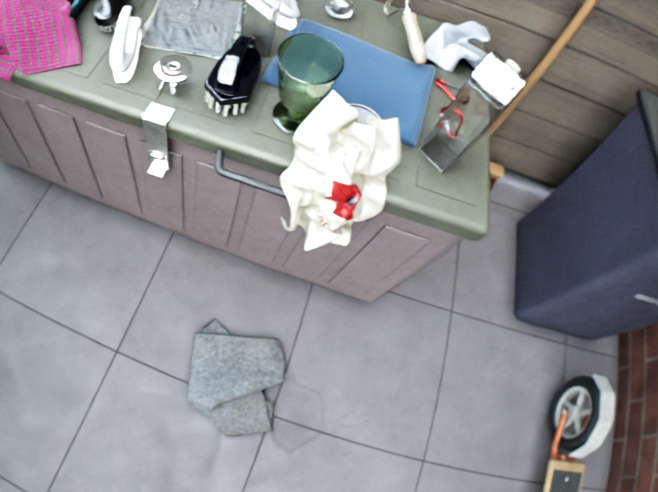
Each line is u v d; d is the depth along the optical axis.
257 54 0.763
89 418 0.898
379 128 0.599
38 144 1.051
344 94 0.764
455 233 0.642
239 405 0.899
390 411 0.893
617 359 0.887
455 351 0.966
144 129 0.762
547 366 0.912
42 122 0.951
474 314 1.020
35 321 1.032
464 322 1.009
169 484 0.813
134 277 1.107
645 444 0.633
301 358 0.981
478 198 0.642
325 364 0.970
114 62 0.750
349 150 0.620
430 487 0.774
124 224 1.196
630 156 0.716
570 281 0.810
